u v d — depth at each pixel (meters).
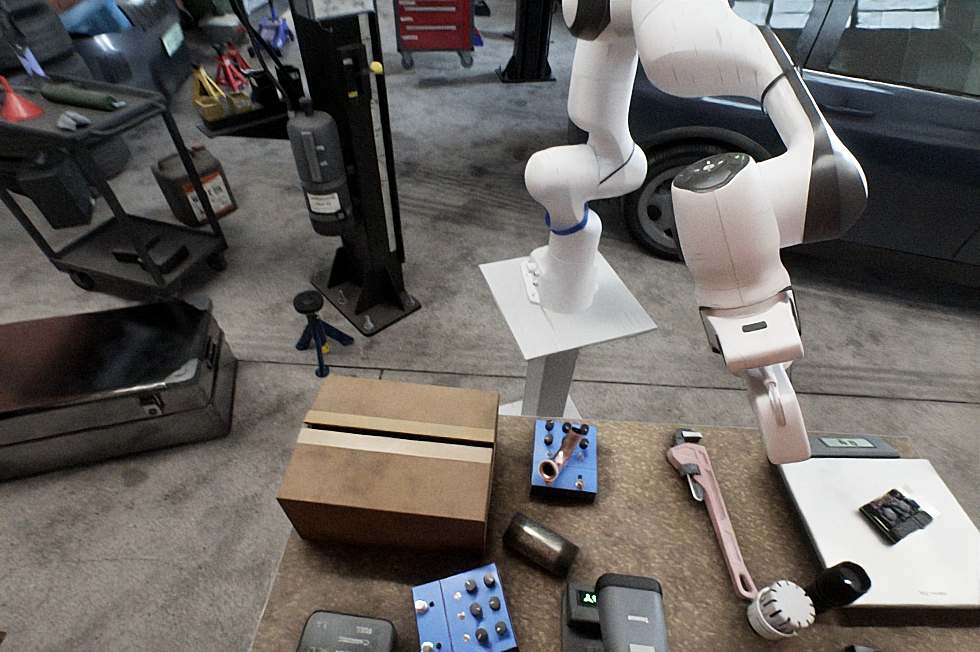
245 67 4.180
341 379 0.748
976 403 2.044
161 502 1.593
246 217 2.754
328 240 2.634
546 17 4.114
